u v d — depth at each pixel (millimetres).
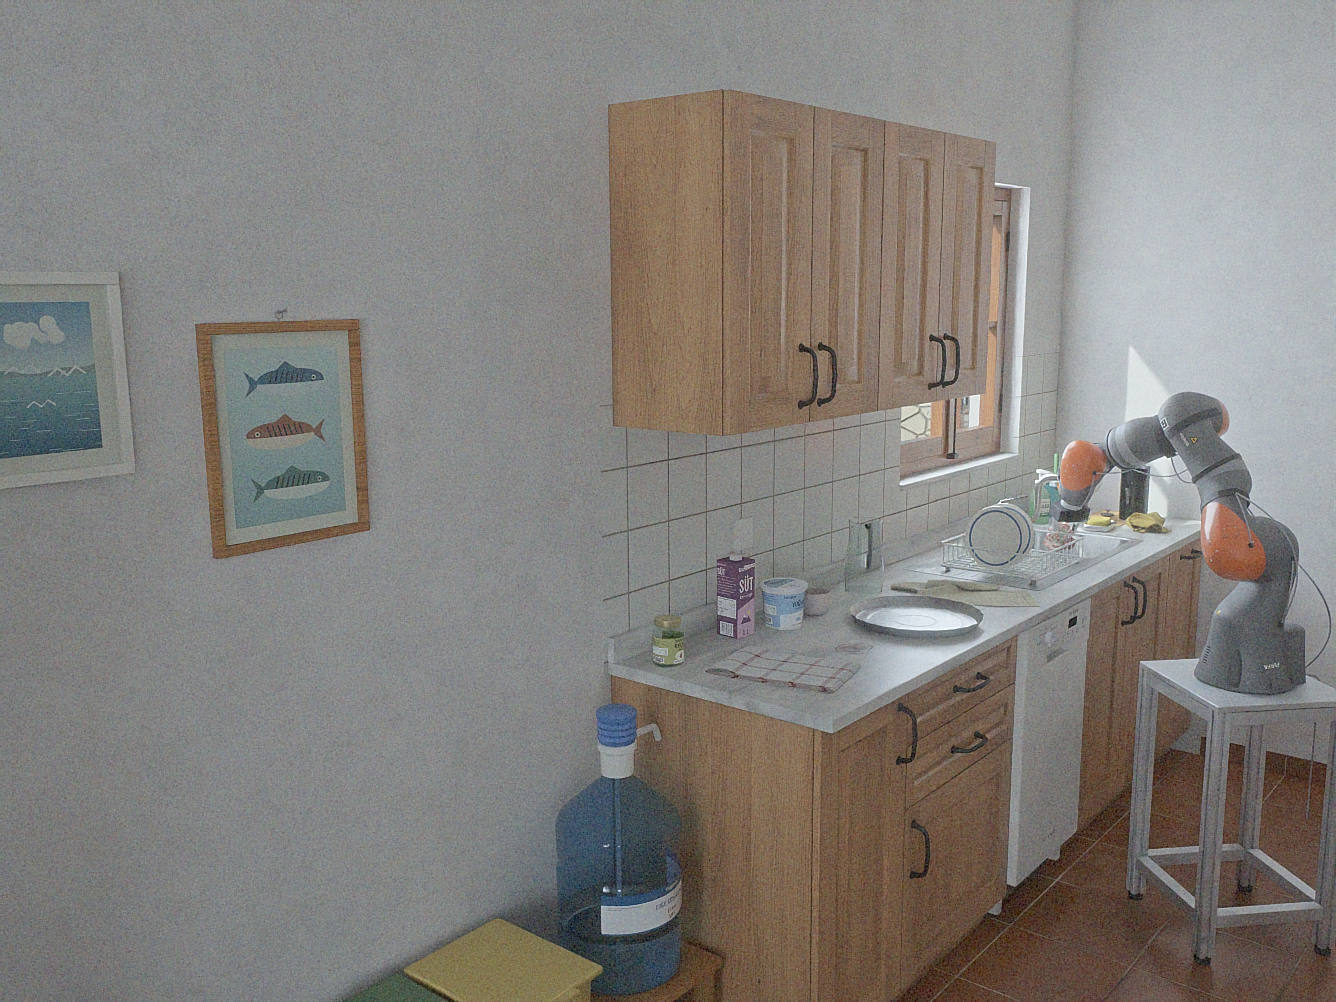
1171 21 4285
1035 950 3246
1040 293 4502
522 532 2557
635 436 2807
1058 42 4381
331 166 2105
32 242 1740
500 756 2578
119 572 1890
